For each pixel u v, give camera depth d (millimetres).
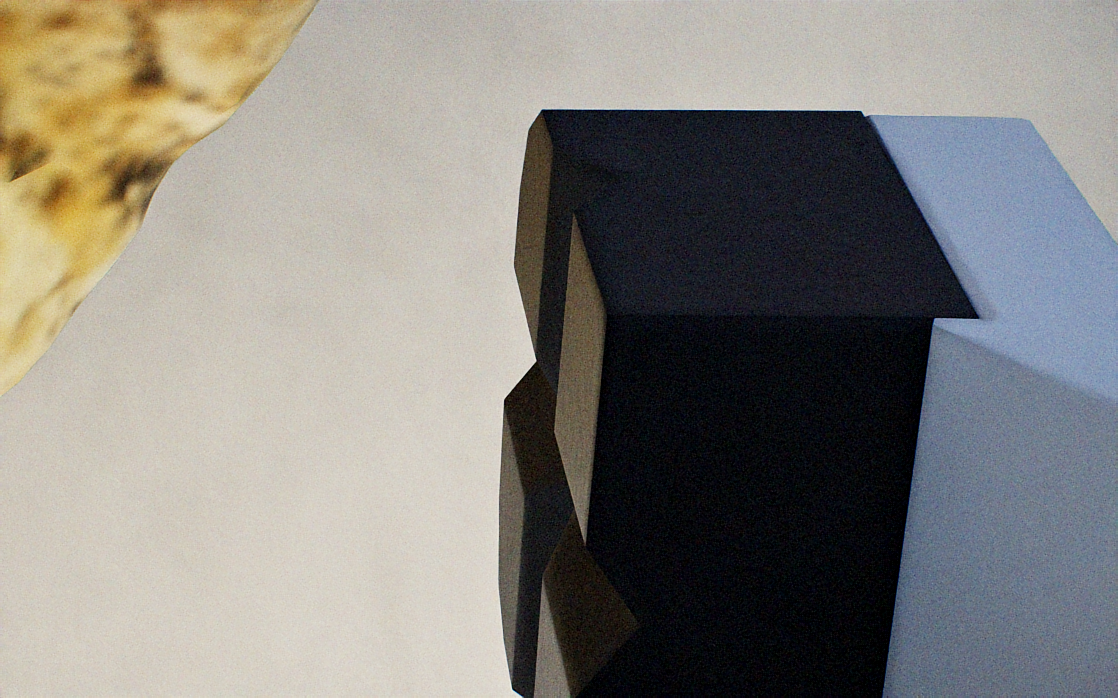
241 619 168
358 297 173
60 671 162
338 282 172
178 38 150
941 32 196
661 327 78
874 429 79
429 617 174
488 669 176
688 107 185
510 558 95
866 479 80
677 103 185
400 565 173
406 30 175
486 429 177
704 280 79
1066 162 202
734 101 187
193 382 167
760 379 78
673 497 80
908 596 81
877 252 82
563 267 88
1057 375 75
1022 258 82
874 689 83
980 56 198
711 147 88
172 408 166
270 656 169
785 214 84
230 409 168
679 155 87
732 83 187
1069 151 202
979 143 89
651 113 90
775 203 84
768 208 84
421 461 174
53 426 162
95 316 164
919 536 80
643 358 78
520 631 93
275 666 169
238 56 153
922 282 80
